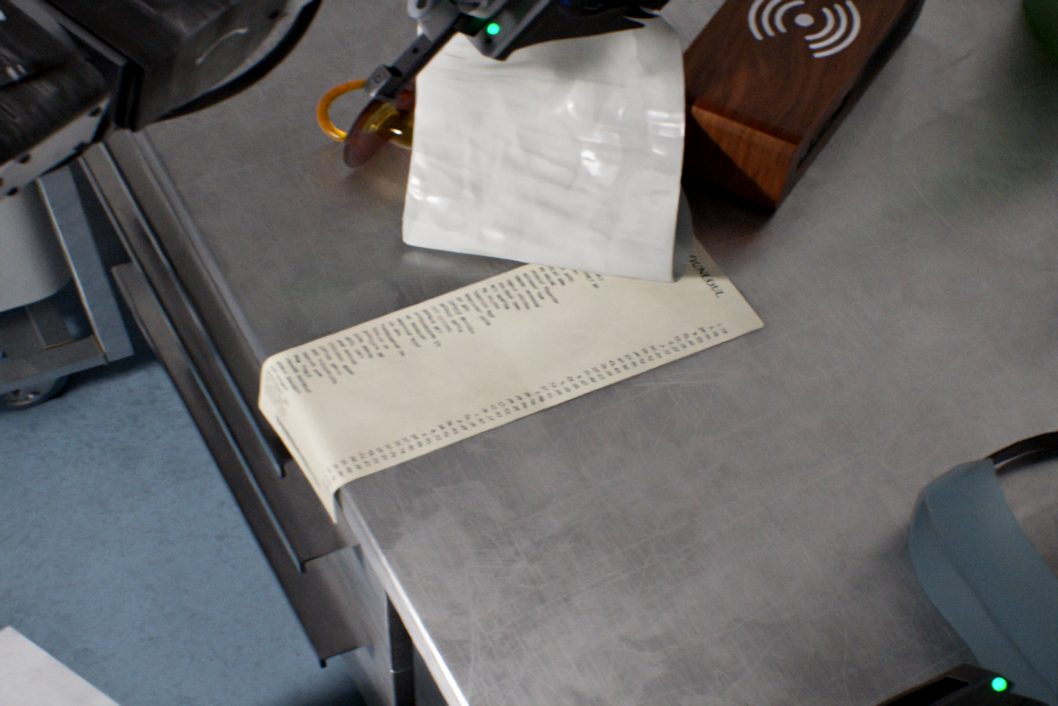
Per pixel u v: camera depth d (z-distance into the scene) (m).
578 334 0.981
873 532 0.940
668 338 0.982
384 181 1.019
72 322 1.917
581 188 0.978
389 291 0.990
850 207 1.021
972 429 0.966
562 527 0.936
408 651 1.298
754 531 0.938
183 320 1.219
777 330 0.987
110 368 1.896
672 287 0.995
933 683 0.694
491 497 0.941
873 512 0.944
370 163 1.024
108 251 1.954
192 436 1.866
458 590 0.920
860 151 1.037
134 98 0.732
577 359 0.975
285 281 0.990
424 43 0.889
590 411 0.964
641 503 0.943
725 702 0.900
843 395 0.972
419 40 0.891
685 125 0.977
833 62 0.977
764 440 0.960
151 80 0.720
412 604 0.916
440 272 0.996
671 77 0.956
